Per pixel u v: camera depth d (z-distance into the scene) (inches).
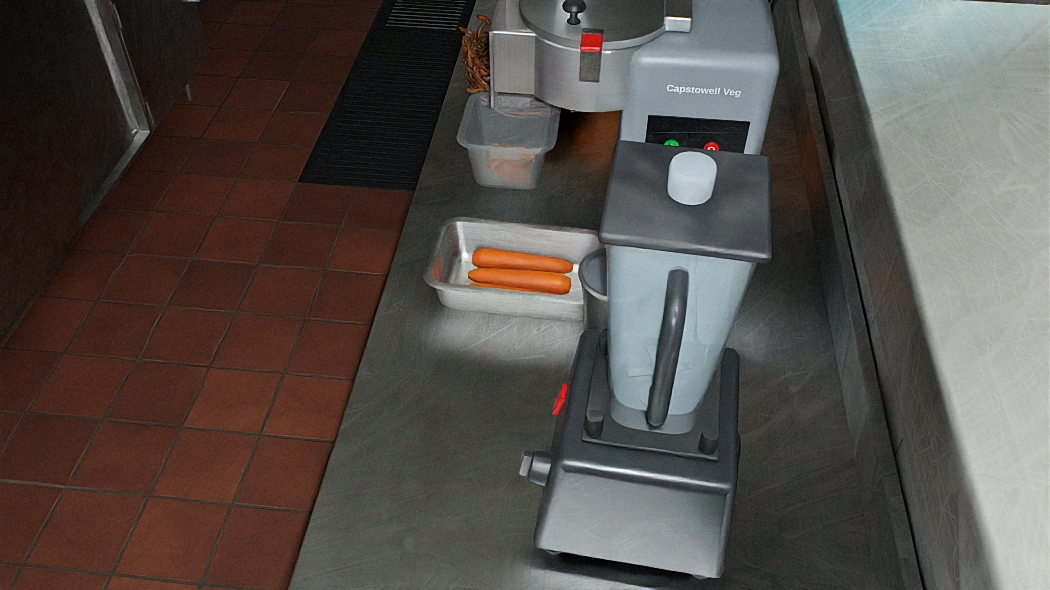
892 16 14.70
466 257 55.73
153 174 117.11
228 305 100.28
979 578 7.88
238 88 131.88
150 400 90.69
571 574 40.88
